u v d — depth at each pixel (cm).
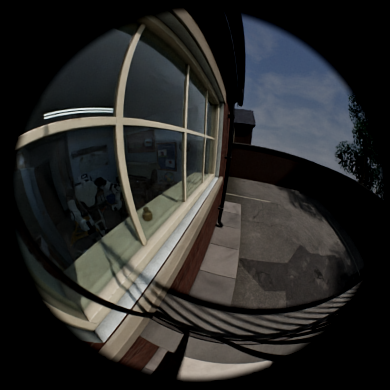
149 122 27.1
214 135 110.7
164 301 28.8
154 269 32.5
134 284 25.4
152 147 272.8
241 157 540.0
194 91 73.1
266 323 16.0
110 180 290.2
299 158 408.3
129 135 282.7
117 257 31.1
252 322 18.5
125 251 34.6
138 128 262.8
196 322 21.6
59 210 160.2
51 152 110.6
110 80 50.0
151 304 20.7
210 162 125.9
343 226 154.9
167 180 250.4
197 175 131.0
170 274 32.0
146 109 184.6
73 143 139.6
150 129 253.1
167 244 44.2
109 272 22.7
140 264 29.8
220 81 60.8
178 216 54.6
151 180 280.8
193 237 51.7
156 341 11.8
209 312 25.6
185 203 66.3
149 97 126.9
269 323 15.5
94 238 63.3
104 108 104.6
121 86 13.4
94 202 91.9
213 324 20.6
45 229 43.8
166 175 247.3
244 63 53.2
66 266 57.7
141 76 64.4
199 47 19.3
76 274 16.7
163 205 68.0
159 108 191.2
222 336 15.3
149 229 44.5
